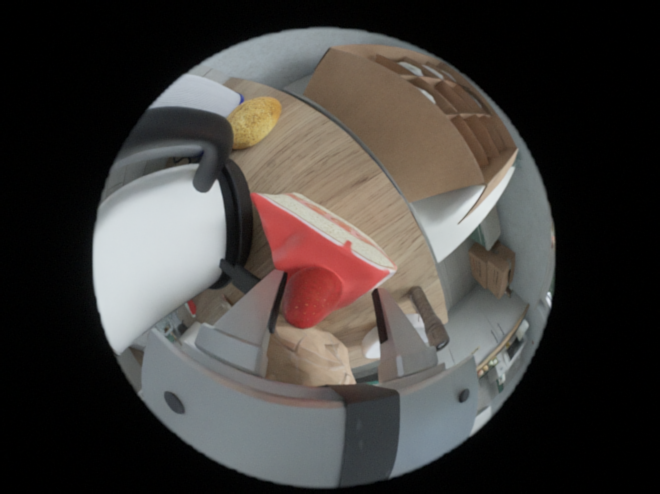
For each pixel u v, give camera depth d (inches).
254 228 5.79
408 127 4.51
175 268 2.56
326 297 2.34
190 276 3.31
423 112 2.93
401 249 5.23
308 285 2.34
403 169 7.20
